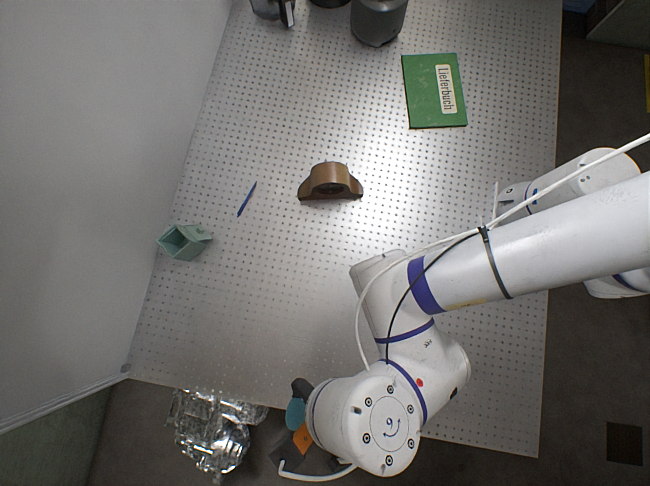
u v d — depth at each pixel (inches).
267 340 32.13
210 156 35.79
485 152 36.36
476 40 39.19
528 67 38.57
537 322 32.83
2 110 16.56
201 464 49.85
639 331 64.88
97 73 22.00
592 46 77.74
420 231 34.49
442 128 36.85
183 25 30.67
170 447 59.63
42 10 17.58
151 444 59.67
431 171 35.82
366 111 37.12
